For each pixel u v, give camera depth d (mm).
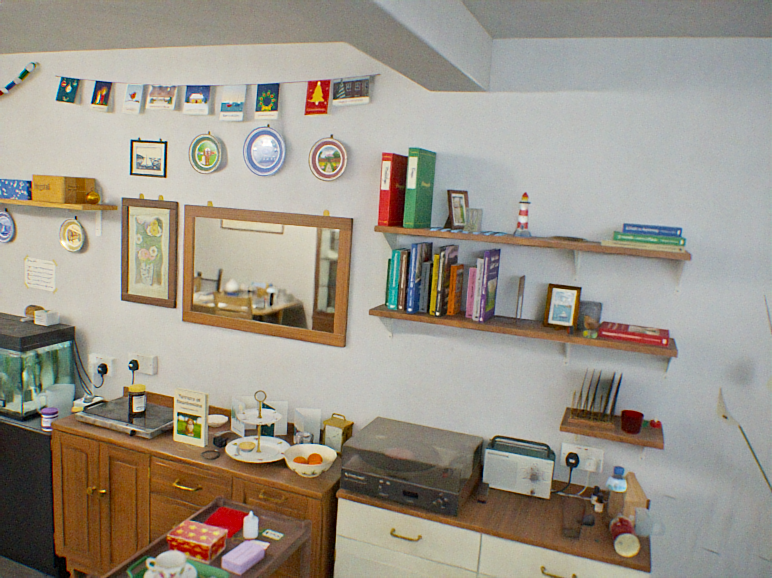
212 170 2714
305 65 2528
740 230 2043
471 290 2257
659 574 2263
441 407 2491
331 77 2494
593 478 2309
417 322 2485
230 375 2834
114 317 3041
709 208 2069
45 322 3018
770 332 2045
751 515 2129
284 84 2571
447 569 2125
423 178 2256
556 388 2320
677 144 2081
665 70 2067
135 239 2924
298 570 2291
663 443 2001
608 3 1758
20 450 2805
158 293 2913
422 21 1547
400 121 2414
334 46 2474
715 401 2130
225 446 2549
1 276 3294
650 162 2117
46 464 2754
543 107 2221
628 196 2155
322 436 2661
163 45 2718
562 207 2238
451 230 2193
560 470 2350
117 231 2972
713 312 2101
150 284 2923
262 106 2587
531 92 2229
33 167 3121
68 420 2693
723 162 2038
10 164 3177
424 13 1553
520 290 2202
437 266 2255
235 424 2693
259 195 2673
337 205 2549
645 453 2233
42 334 2888
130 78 2844
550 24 2014
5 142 3173
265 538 2065
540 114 2227
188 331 2890
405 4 1429
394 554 2191
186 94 2720
